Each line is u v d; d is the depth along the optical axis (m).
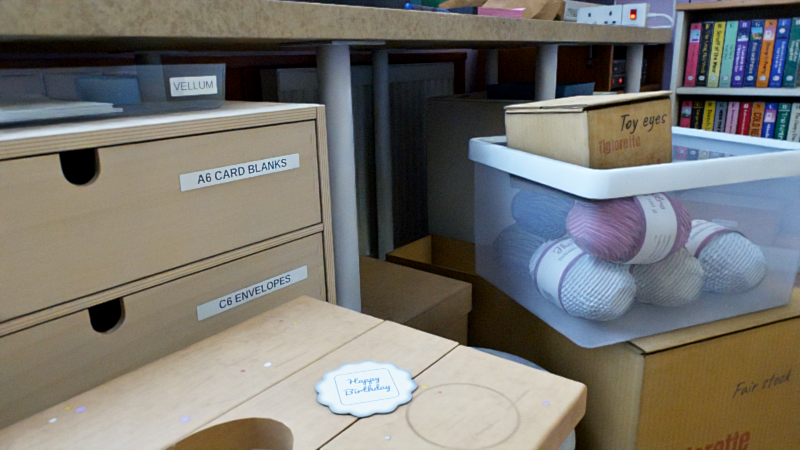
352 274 0.757
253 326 0.406
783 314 0.676
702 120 1.930
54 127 0.377
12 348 0.345
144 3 0.442
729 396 0.672
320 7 0.578
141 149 0.388
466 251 1.327
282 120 0.474
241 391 0.326
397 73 1.527
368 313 0.979
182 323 0.433
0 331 0.338
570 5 1.803
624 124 0.581
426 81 1.631
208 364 0.356
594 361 0.683
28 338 0.351
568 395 0.315
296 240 0.510
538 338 0.791
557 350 0.752
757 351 0.670
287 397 0.320
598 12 1.579
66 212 0.357
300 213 0.508
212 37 0.492
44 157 0.343
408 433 0.286
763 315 0.674
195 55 1.182
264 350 0.372
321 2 0.712
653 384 0.620
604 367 0.667
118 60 1.047
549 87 1.131
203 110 0.480
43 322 0.359
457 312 1.070
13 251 0.338
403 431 0.288
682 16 1.837
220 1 0.491
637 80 1.529
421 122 1.651
